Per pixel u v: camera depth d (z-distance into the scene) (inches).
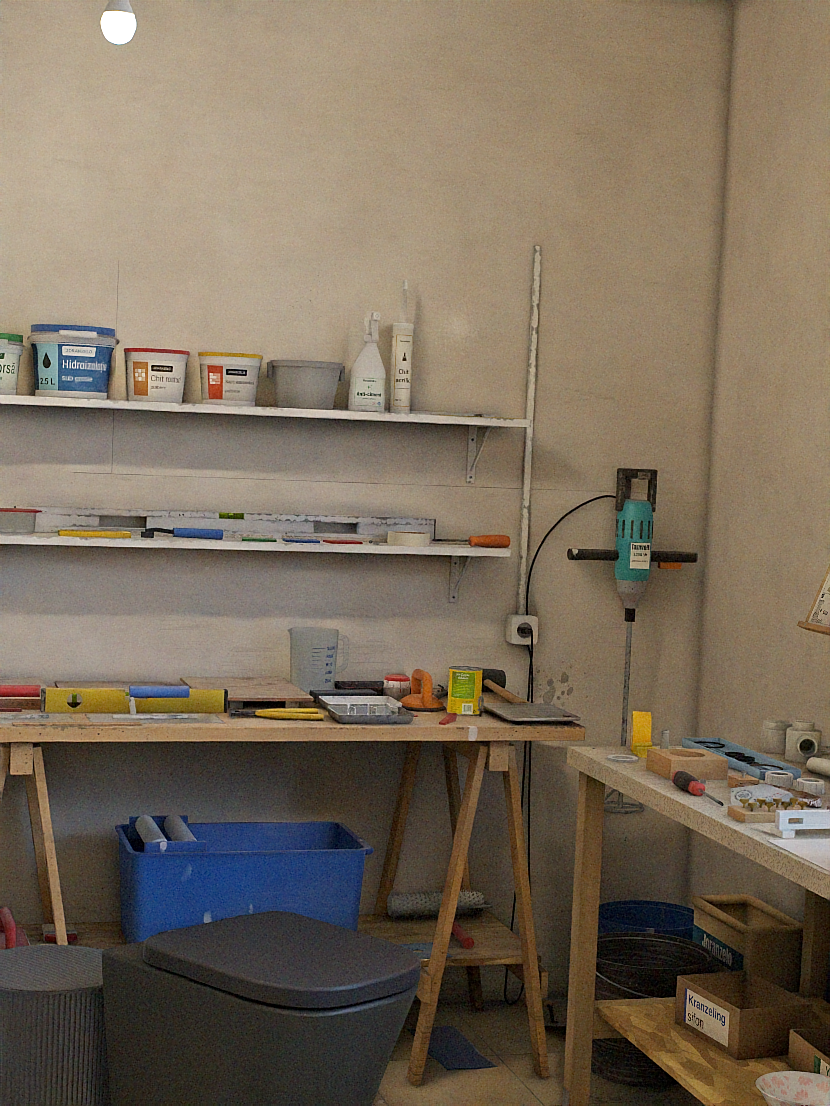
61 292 170.08
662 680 189.10
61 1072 140.13
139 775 175.44
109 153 170.28
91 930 168.11
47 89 168.36
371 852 166.77
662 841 190.48
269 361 175.73
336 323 177.18
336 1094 128.61
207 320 173.86
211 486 175.17
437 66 177.89
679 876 191.30
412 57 177.17
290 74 174.17
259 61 173.30
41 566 171.50
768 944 163.82
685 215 185.87
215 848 170.99
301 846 173.18
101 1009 141.65
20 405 169.87
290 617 178.19
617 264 184.34
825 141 166.73
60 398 162.67
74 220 169.90
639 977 161.63
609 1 182.02
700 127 185.58
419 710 166.08
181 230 172.57
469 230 180.00
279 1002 124.81
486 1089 161.28
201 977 129.13
